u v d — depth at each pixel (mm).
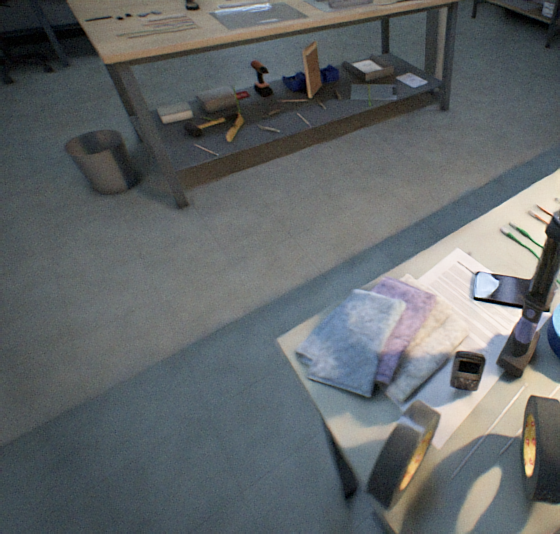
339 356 725
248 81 3391
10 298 1725
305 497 1269
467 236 1008
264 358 1599
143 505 1228
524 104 3410
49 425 1374
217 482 1284
